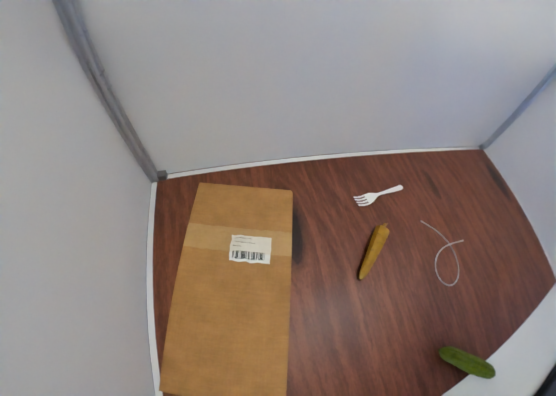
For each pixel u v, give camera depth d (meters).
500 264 0.402
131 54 0.226
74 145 0.195
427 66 0.331
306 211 0.437
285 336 0.312
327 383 0.278
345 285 0.366
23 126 0.118
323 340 0.315
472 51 0.298
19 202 0.115
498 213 0.489
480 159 0.611
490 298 0.356
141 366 0.242
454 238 0.433
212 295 0.335
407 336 0.320
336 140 0.489
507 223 0.474
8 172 0.104
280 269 0.369
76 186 0.196
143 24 0.198
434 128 0.513
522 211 0.508
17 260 0.105
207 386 0.260
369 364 0.295
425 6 0.227
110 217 0.264
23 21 0.091
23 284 0.105
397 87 0.373
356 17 0.245
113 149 0.288
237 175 0.469
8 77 0.093
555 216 0.403
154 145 0.378
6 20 0.073
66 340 0.133
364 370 0.290
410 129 0.500
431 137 0.549
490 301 0.353
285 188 0.462
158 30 0.212
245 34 0.248
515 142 0.522
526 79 0.362
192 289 0.336
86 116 0.217
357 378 0.283
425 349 0.306
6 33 0.078
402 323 0.332
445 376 0.276
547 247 0.431
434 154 0.581
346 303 0.349
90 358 0.154
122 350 0.214
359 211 0.448
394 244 0.414
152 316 0.310
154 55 0.238
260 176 0.472
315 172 0.492
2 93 0.090
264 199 0.439
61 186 0.171
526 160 0.491
